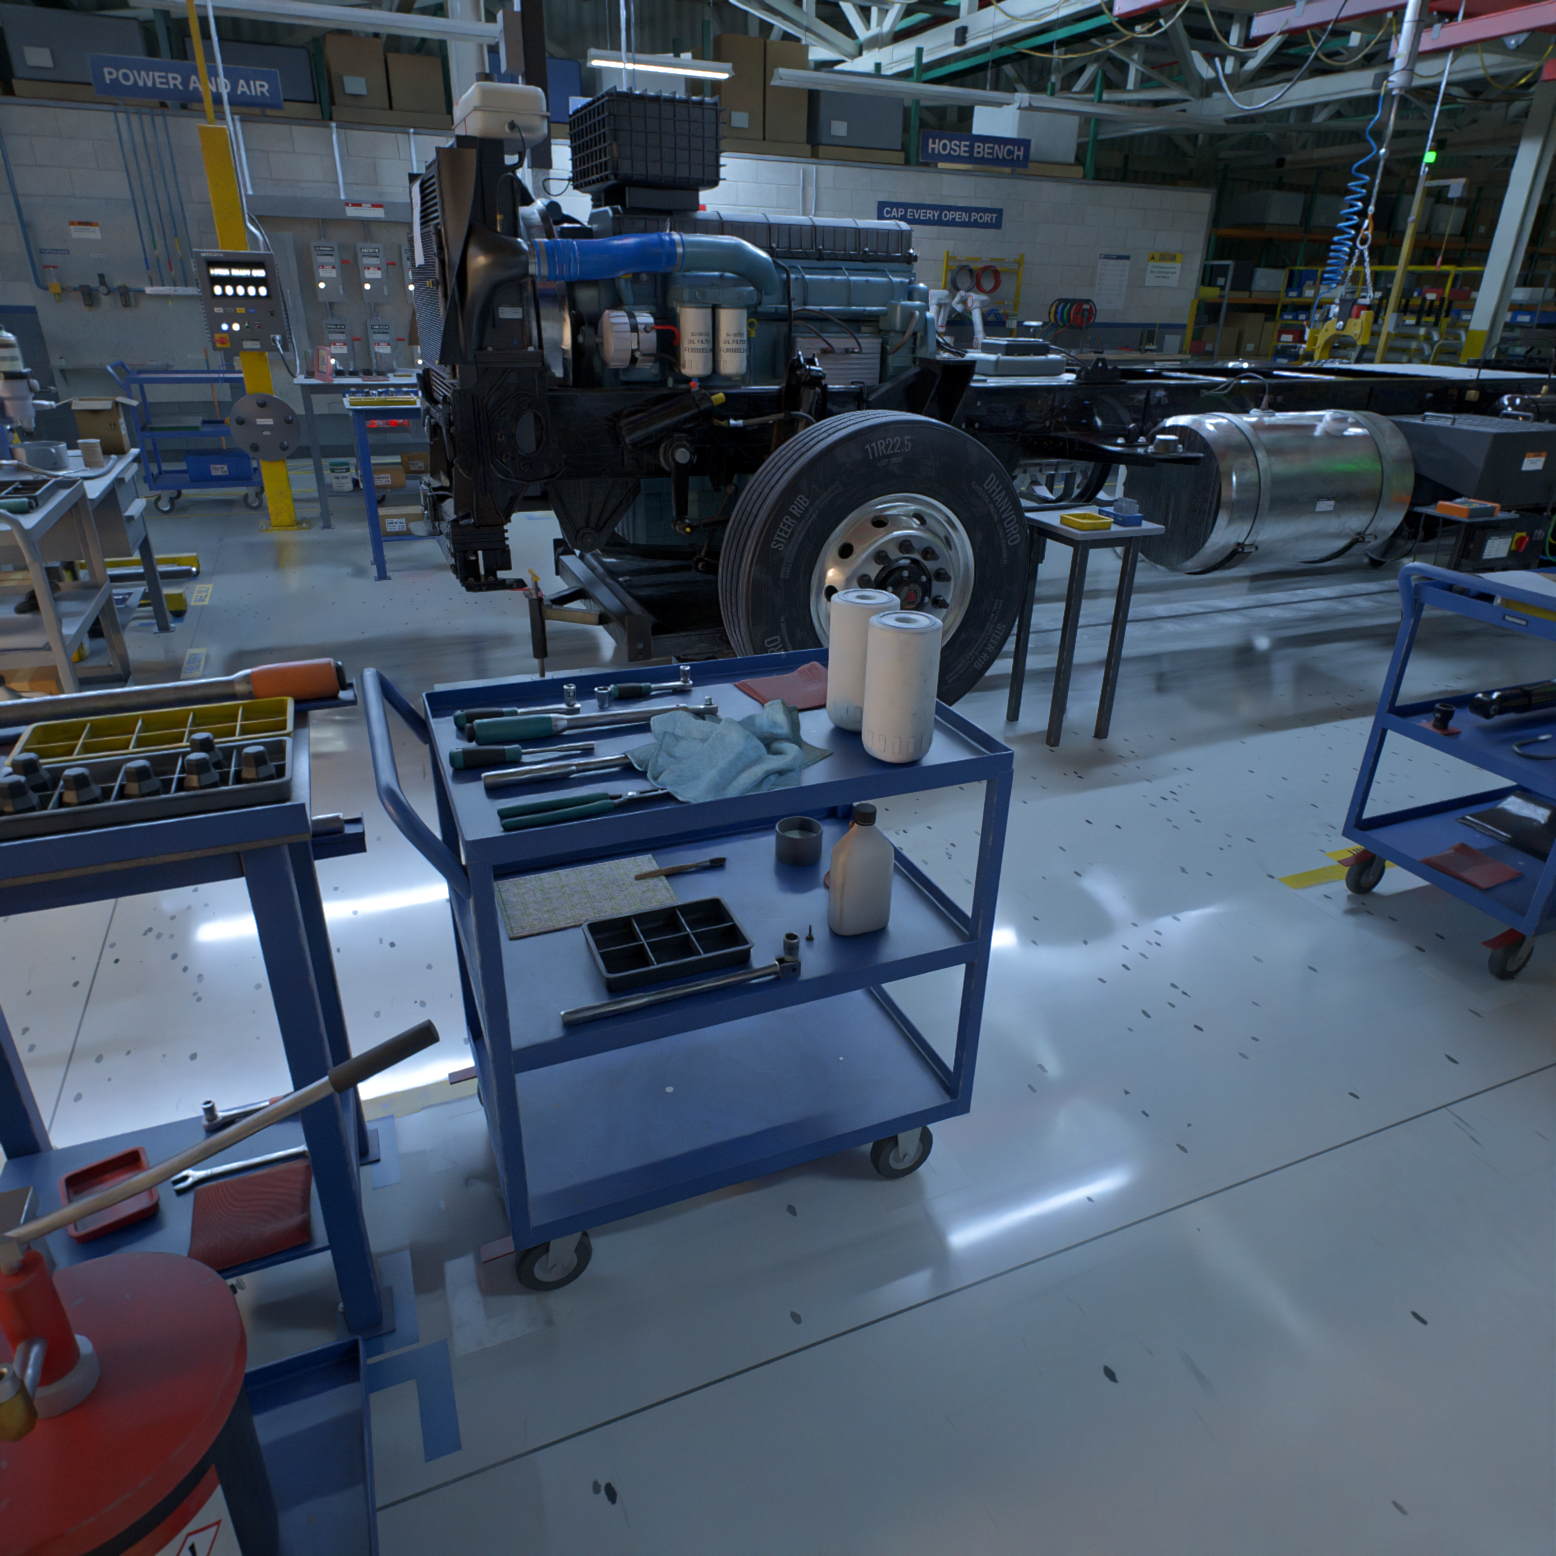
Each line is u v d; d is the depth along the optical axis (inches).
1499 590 90.48
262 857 50.04
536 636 161.30
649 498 153.07
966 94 382.37
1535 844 111.01
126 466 164.18
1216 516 152.27
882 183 409.58
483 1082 74.67
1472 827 114.70
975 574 135.42
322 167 338.04
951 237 429.23
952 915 71.56
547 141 203.76
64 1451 39.03
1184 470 156.68
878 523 129.61
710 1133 70.72
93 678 144.03
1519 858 108.80
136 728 57.31
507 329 127.41
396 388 261.49
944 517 131.07
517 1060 56.63
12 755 53.19
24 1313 38.42
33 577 109.92
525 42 195.94
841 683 64.80
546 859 76.52
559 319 131.29
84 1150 66.72
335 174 340.00
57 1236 60.75
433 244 121.54
